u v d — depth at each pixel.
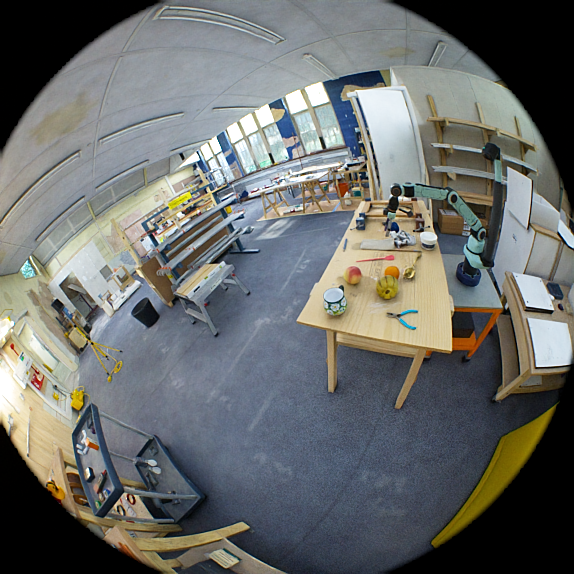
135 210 6.854
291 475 0.747
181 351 1.966
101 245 5.787
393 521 0.253
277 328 1.767
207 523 0.465
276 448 0.924
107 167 2.432
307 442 0.903
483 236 0.483
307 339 1.549
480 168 1.066
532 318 0.271
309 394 1.170
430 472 0.410
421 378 0.905
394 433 0.733
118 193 5.737
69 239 4.361
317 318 0.729
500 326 0.614
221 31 0.523
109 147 1.795
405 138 1.461
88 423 0.543
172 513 0.443
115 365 2.190
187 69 1.066
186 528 0.390
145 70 0.666
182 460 0.934
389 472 0.553
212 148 7.527
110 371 2.109
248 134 6.246
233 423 1.148
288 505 0.574
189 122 2.990
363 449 0.742
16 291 1.146
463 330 0.729
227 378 1.499
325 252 2.490
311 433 0.944
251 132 6.121
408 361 1.042
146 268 2.470
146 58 0.476
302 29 0.661
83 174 1.821
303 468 0.768
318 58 1.500
